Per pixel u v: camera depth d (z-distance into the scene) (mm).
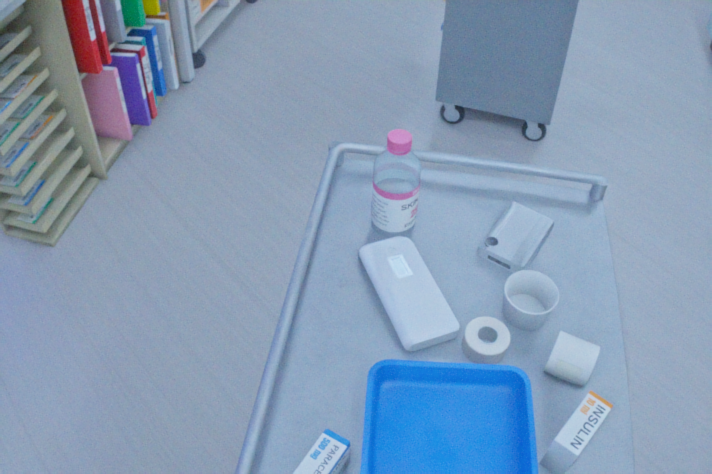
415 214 831
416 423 655
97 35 1893
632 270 1962
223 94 2621
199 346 1744
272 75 2726
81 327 1772
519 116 2317
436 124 2486
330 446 586
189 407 1606
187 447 1524
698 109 2663
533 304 768
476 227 865
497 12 2054
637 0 3503
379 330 743
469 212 885
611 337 735
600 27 3182
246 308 1843
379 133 2437
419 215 879
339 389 687
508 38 2110
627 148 2420
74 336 1748
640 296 1885
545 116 2280
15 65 1777
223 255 1986
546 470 616
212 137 2411
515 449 630
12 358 1679
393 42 2948
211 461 1500
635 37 3131
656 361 1712
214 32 3017
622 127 2522
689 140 2484
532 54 2122
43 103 1884
